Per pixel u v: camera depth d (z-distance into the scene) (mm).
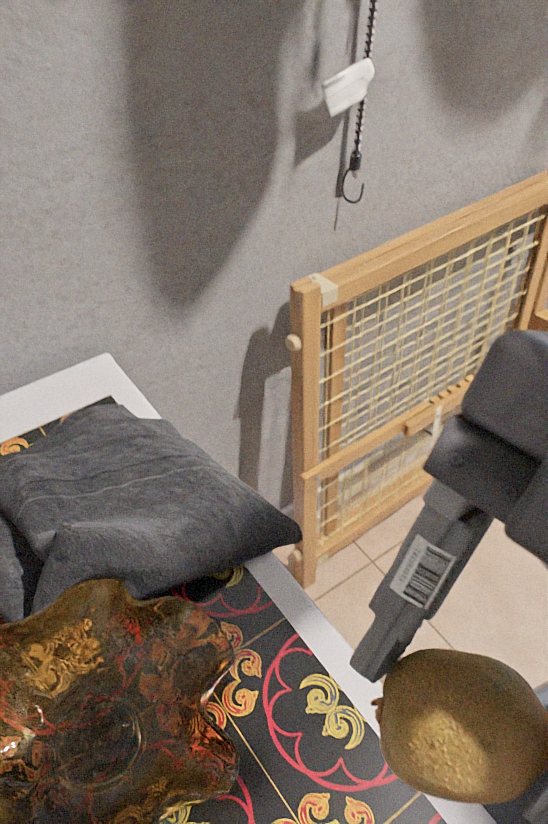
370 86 818
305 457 1072
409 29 801
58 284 725
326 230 929
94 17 583
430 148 956
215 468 640
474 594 1336
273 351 1024
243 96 720
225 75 692
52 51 579
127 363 857
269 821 458
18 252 674
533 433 182
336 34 743
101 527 528
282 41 708
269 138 775
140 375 884
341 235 955
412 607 219
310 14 708
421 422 1195
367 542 1413
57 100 607
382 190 949
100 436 655
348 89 764
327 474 1116
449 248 1024
